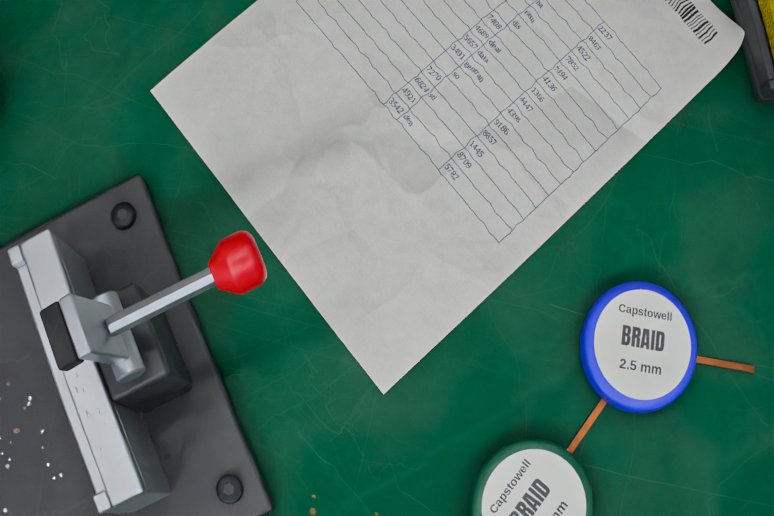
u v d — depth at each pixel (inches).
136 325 10.70
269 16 14.45
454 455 13.06
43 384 12.88
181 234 13.71
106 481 10.99
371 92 14.18
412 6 14.52
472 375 13.31
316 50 14.32
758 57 13.75
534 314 13.51
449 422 13.16
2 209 13.77
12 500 12.51
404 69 14.29
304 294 13.54
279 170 13.91
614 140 14.09
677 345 13.03
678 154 14.08
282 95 14.15
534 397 13.25
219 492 12.48
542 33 14.45
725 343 13.44
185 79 14.23
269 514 12.85
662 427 13.17
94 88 14.21
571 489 12.59
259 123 14.06
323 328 13.43
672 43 14.47
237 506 12.56
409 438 13.11
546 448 12.72
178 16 14.49
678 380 12.91
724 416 13.21
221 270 10.67
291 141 14.00
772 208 13.92
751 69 14.08
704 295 13.60
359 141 14.01
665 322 13.10
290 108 14.10
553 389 13.28
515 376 13.31
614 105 14.22
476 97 14.19
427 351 13.35
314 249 13.64
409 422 13.16
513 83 14.25
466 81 14.25
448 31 14.44
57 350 9.94
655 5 14.62
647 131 14.13
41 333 11.57
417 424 13.15
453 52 14.37
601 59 14.38
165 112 14.13
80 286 12.22
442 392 13.25
